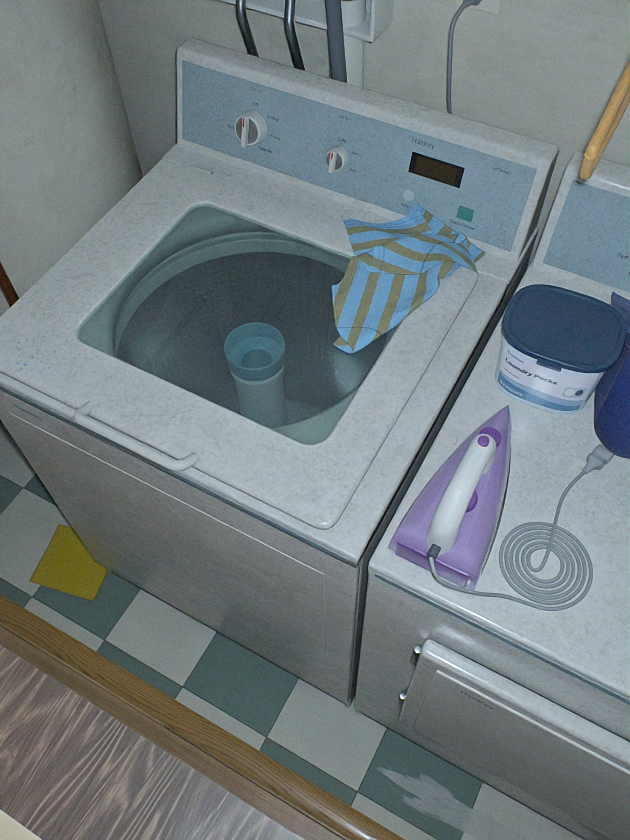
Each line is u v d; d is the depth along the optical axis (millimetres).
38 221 1307
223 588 1379
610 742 939
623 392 1054
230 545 1163
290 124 1270
